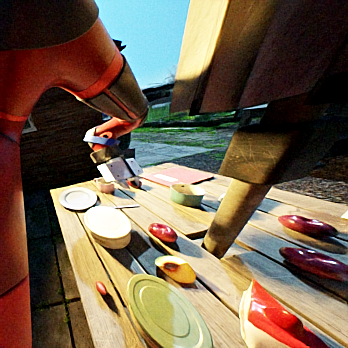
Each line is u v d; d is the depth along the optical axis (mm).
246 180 201
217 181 500
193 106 188
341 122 141
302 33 100
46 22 99
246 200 219
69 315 611
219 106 155
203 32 164
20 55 115
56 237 1046
